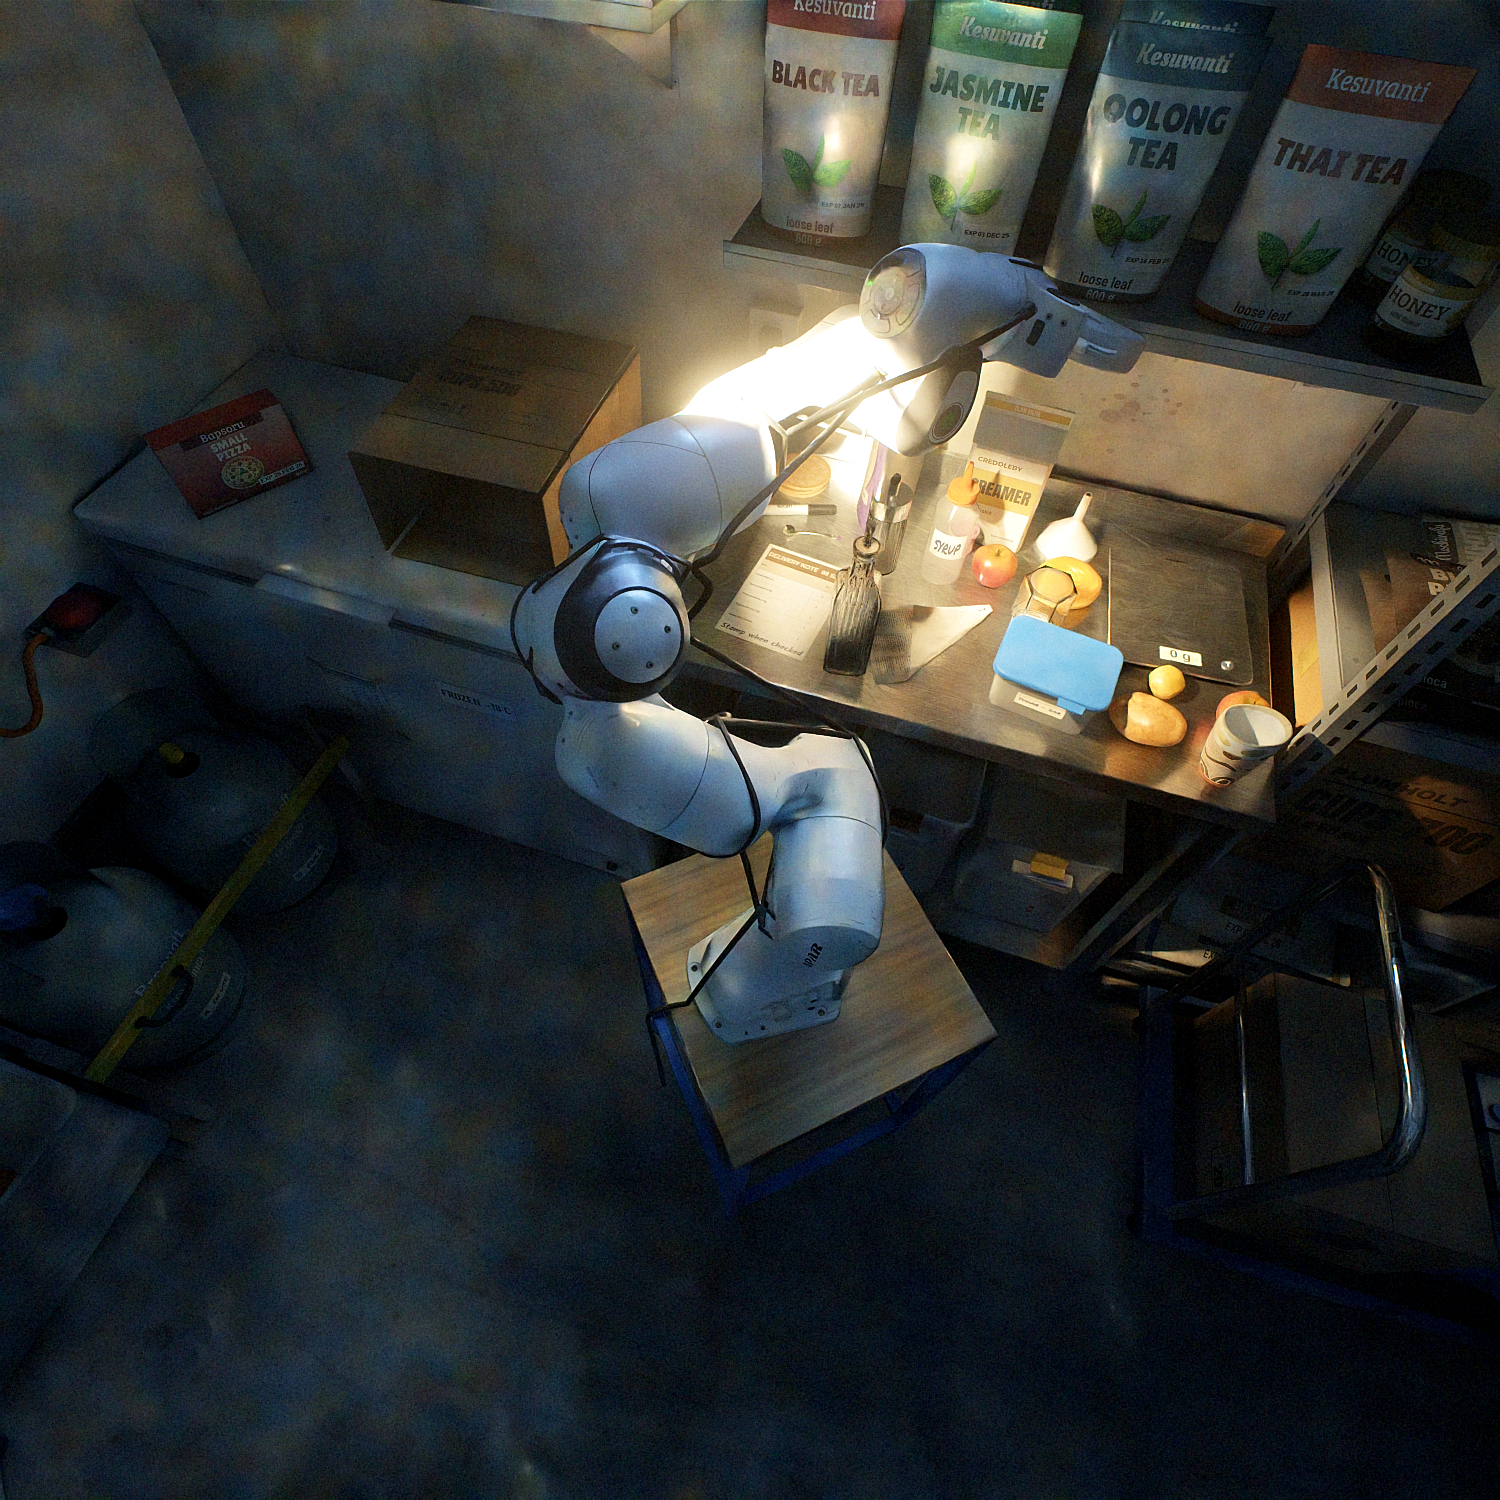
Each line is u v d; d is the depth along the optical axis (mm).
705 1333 1478
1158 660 1246
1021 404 1230
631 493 644
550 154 1285
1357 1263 1370
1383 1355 1488
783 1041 1061
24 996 1352
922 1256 1553
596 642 593
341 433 1528
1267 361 946
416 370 1710
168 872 1857
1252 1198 1175
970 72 878
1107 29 972
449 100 1269
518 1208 1579
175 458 1303
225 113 1401
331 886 1915
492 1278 1515
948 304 706
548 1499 1349
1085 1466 1391
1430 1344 1499
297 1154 1619
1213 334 942
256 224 1554
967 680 1242
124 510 1397
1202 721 1211
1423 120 802
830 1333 1483
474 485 1453
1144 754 1176
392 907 1909
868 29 888
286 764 1677
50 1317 1465
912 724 1199
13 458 1320
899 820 1539
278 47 1288
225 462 1357
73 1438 1375
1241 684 1227
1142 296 986
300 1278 1507
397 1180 1599
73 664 1510
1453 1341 1502
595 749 670
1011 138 900
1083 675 1141
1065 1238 1576
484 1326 1475
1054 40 845
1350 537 1254
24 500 1353
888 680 1237
